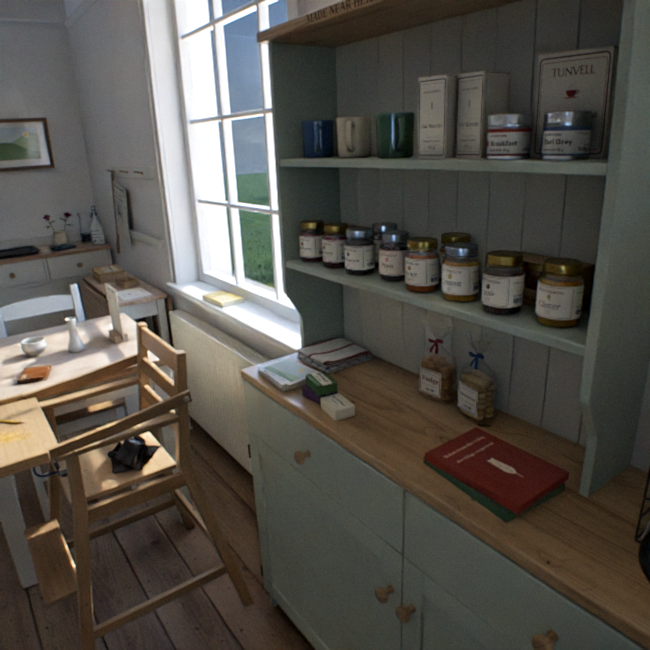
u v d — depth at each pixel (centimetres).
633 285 80.5
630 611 67.8
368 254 124.7
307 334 157.0
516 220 106.8
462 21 106.3
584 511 87.2
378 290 116.7
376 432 114.4
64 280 357.8
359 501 113.1
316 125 127.4
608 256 73.6
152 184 280.8
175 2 237.3
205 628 169.5
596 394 81.9
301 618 155.4
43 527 171.2
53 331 227.9
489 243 113.4
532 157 93.8
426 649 106.4
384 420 119.2
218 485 243.6
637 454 97.7
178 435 154.9
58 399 165.4
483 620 89.4
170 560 199.1
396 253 117.3
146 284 305.5
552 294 86.1
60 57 357.7
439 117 99.2
